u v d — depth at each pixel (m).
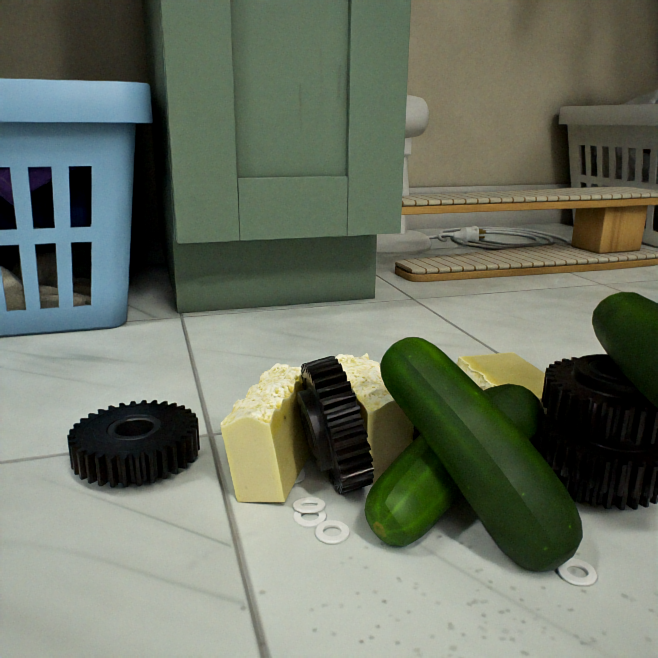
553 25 1.328
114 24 1.091
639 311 0.349
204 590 0.313
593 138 1.287
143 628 0.289
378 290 0.870
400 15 0.649
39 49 1.070
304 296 0.800
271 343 0.660
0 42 1.051
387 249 1.096
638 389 0.339
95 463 0.388
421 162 1.336
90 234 0.647
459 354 0.634
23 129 0.588
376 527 0.336
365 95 0.664
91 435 0.407
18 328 0.667
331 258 0.795
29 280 0.649
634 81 1.427
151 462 0.385
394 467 0.353
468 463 0.322
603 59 1.387
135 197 1.189
